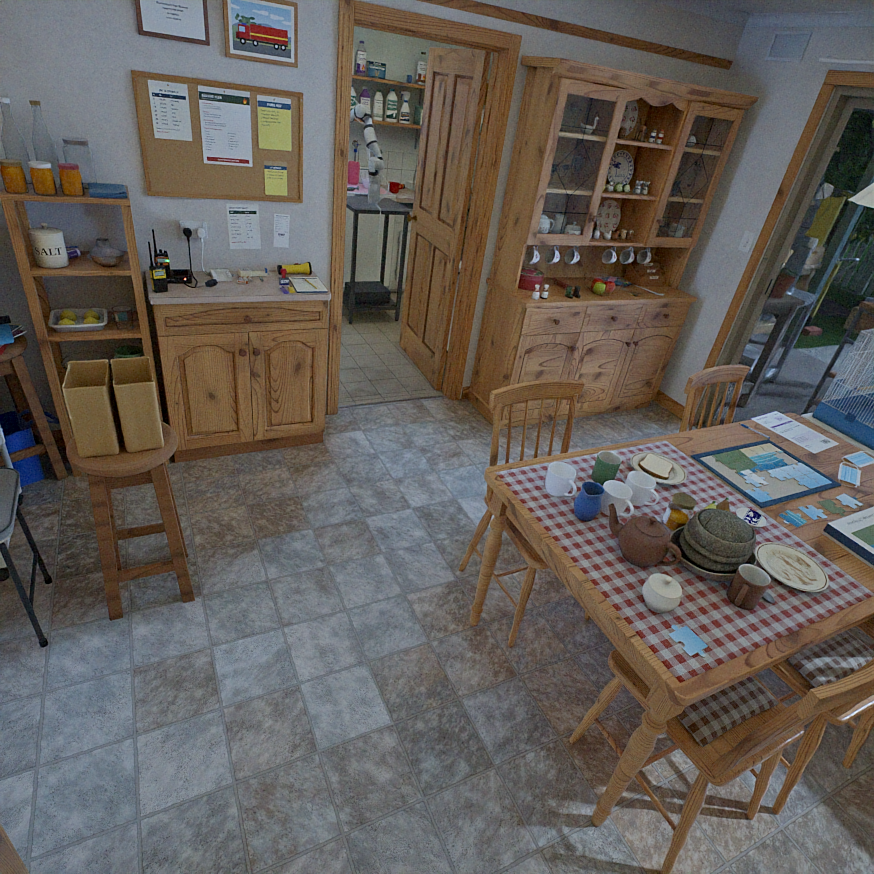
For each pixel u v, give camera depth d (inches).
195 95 94.07
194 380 106.48
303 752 70.43
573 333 135.86
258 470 116.72
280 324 107.97
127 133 93.14
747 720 62.17
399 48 198.67
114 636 80.43
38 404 98.40
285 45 95.51
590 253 146.51
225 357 106.71
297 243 114.39
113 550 77.37
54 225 95.47
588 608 63.42
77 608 83.47
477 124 122.33
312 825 63.84
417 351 166.26
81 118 89.62
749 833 69.38
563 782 71.58
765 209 133.72
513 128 121.14
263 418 117.12
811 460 89.64
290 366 113.50
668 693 50.78
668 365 165.07
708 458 85.50
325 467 120.64
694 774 74.73
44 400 109.48
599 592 59.14
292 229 112.52
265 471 116.75
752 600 58.79
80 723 69.80
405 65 202.36
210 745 69.66
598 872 63.69
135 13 85.85
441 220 142.71
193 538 98.32
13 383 101.17
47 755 66.28
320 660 81.58
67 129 89.60
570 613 95.36
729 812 71.19
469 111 123.58
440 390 157.70
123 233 100.41
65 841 59.56
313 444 127.27
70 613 82.61
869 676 46.46
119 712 71.56
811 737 66.81
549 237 124.34
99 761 66.48
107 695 73.18
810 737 66.88
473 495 119.28
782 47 125.23
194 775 66.57
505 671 84.14
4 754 65.76
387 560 100.07
